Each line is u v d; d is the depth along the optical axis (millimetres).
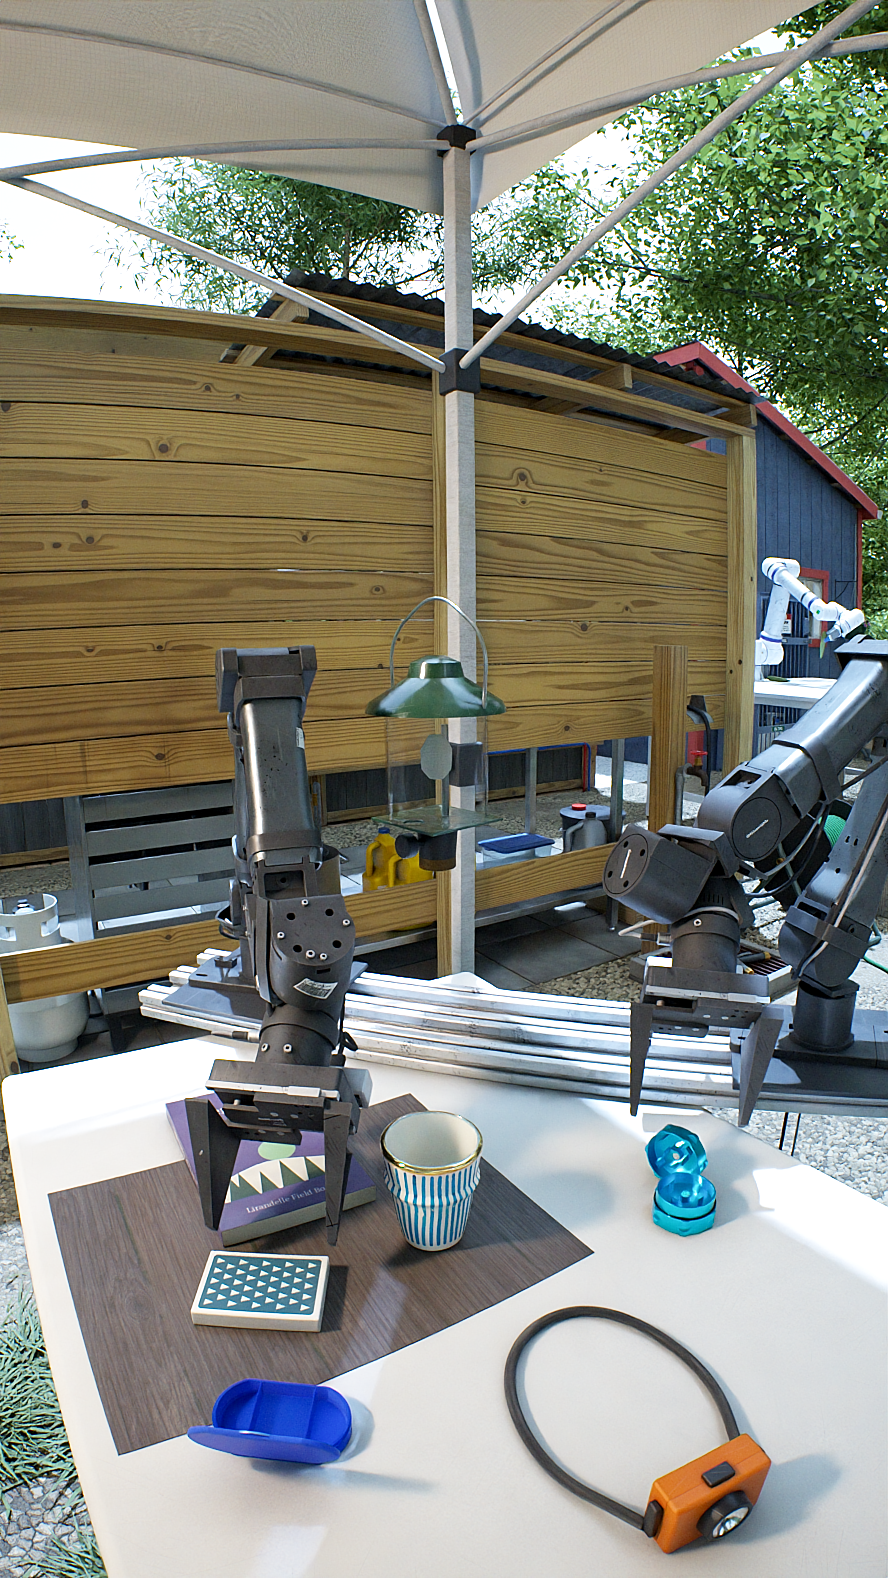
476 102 939
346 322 948
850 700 670
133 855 2656
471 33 827
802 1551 286
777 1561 283
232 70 817
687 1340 446
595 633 2833
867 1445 343
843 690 687
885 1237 516
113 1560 288
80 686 1939
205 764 2151
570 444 2658
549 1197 606
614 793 3111
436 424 2343
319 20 789
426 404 2343
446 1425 391
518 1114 729
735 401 3013
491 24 803
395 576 2378
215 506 2056
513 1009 907
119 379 1860
